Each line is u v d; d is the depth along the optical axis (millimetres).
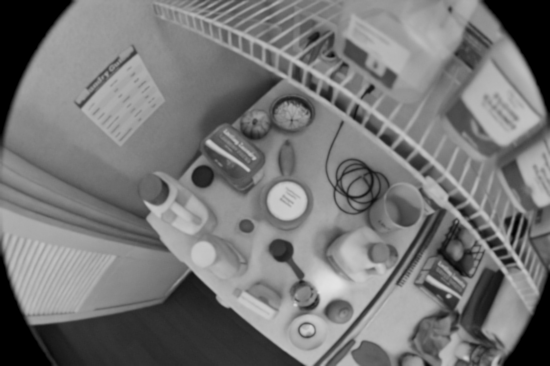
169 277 1367
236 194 761
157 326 1530
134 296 1100
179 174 1079
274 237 726
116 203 816
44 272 431
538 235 218
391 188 635
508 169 242
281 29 800
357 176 769
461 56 310
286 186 632
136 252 840
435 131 686
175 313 1561
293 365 1456
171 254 1144
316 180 768
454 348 597
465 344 564
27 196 355
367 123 933
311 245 718
